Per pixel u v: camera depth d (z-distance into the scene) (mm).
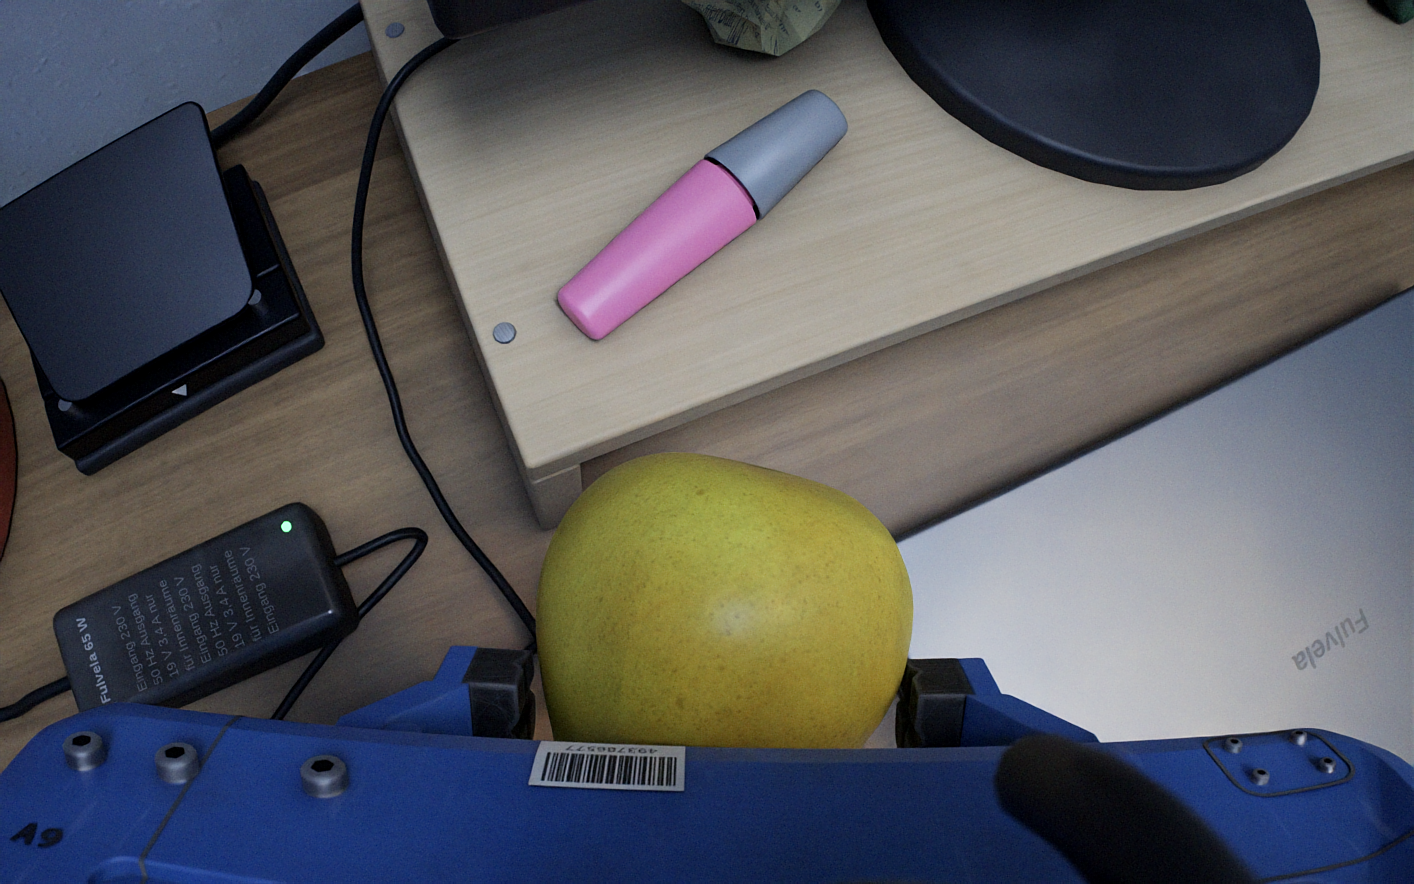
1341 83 370
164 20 380
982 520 360
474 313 299
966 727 173
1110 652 353
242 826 112
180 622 318
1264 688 356
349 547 361
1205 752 135
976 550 357
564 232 309
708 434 387
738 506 164
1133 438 376
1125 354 416
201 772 122
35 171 418
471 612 360
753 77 331
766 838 118
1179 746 137
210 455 363
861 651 164
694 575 158
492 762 131
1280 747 135
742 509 164
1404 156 371
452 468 372
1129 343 418
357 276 348
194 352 342
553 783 127
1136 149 328
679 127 323
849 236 319
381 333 382
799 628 158
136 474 357
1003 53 332
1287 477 380
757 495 167
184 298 331
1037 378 408
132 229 322
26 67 357
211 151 327
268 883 103
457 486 371
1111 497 368
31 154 406
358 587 357
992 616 352
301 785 122
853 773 132
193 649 317
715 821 121
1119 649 354
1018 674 348
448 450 374
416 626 356
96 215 317
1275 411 387
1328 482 382
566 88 322
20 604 338
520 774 129
